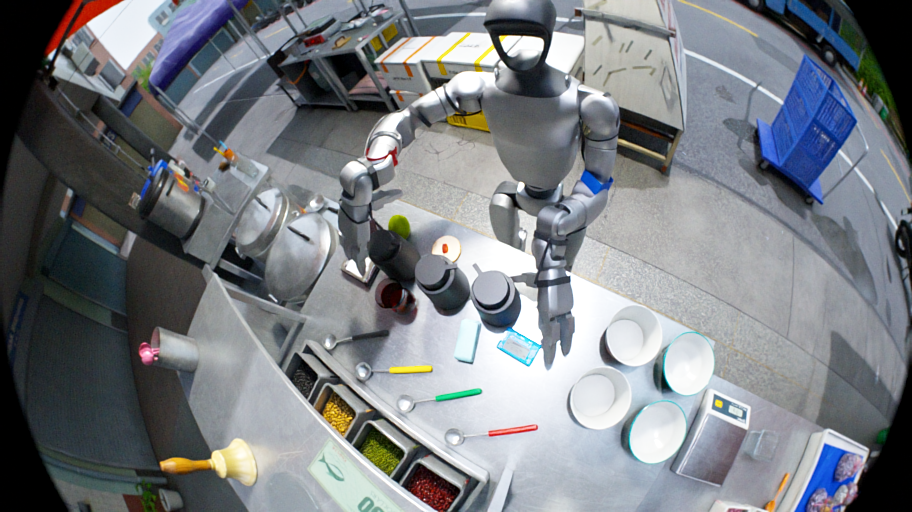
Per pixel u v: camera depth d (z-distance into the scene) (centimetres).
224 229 114.4
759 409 45.2
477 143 195.1
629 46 91.4
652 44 82.9
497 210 91.2
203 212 102.9
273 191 109.0
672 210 139.6
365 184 46.9
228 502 134.1
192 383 38.6
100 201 75.5
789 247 102.3
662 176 148.8
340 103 253.1
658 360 48.3
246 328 38.8
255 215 106.0
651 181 149.8
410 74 174.1
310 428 29.6
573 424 48.8
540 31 33.4
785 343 86.5
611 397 48.3
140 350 29.9
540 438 49.5
